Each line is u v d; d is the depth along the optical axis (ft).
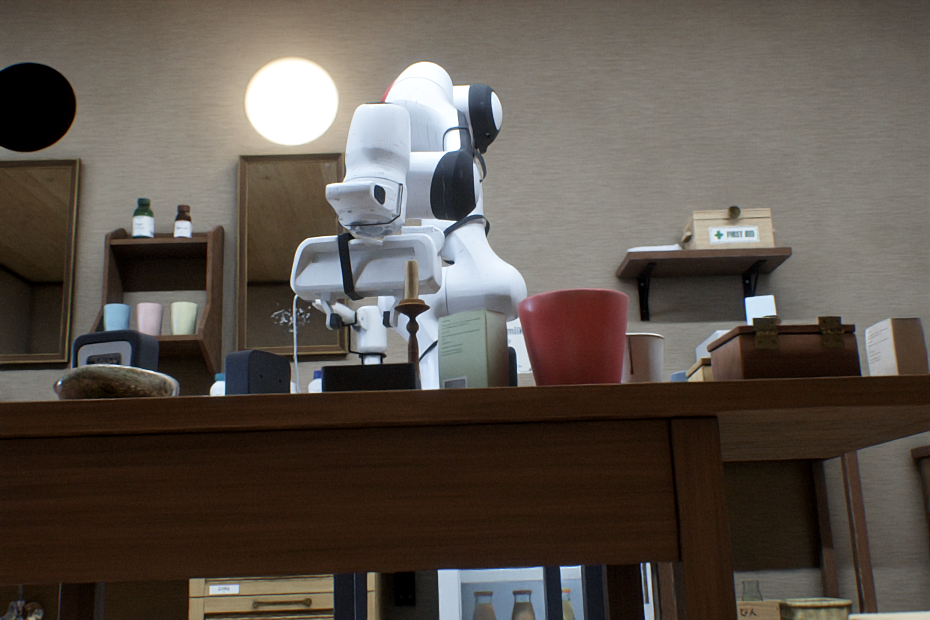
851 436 3.775
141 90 10.057
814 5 10.412
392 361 9.422
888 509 9.160
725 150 9.999
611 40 10.276
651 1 10.393
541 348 3.209
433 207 4.735
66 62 10.118
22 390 9.300
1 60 10.112
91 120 9.969
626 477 3.035
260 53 10.177
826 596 8.839
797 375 3.158
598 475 3.035
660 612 8.078
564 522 3.000
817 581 8.994
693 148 9.999
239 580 7.296
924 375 3.025
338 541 2.976
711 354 3.423
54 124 9.693
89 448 3.031
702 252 9.077
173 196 9.788
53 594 8.862
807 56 10.267
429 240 4.335
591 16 10.339
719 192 9.889
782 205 9.866
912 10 10.416
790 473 9.226
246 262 9.581
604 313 3.177
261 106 9.708
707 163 9.962
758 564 9.022
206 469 3.021
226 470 3.021
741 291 9.644
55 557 2.951
